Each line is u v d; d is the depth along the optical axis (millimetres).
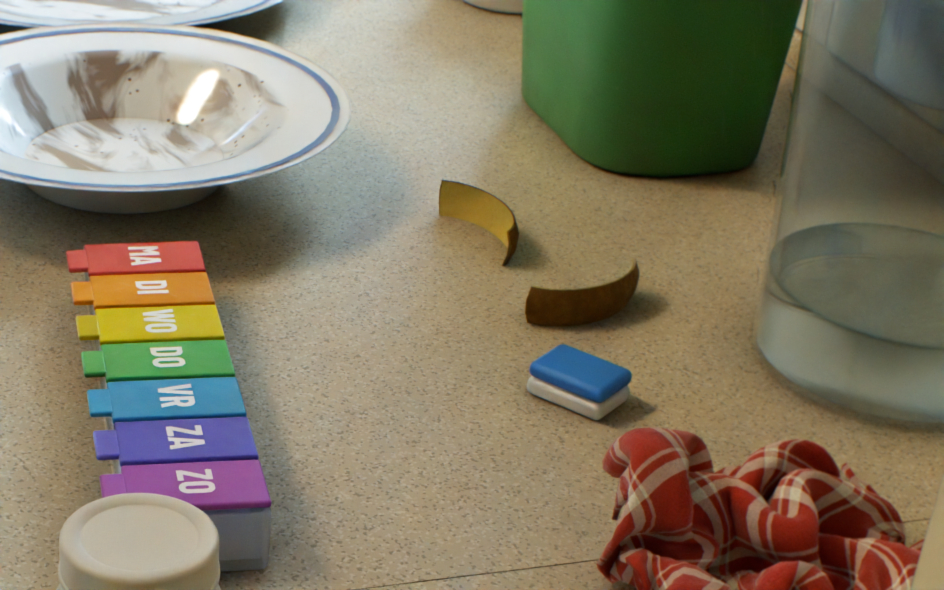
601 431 759
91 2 1150
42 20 1086
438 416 764
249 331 818
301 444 743
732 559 677
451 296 852
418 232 906
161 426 697
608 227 920
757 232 923
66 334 810
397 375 791
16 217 905
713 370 805
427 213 924
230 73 978
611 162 969
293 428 753
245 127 951
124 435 691
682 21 914
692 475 666
